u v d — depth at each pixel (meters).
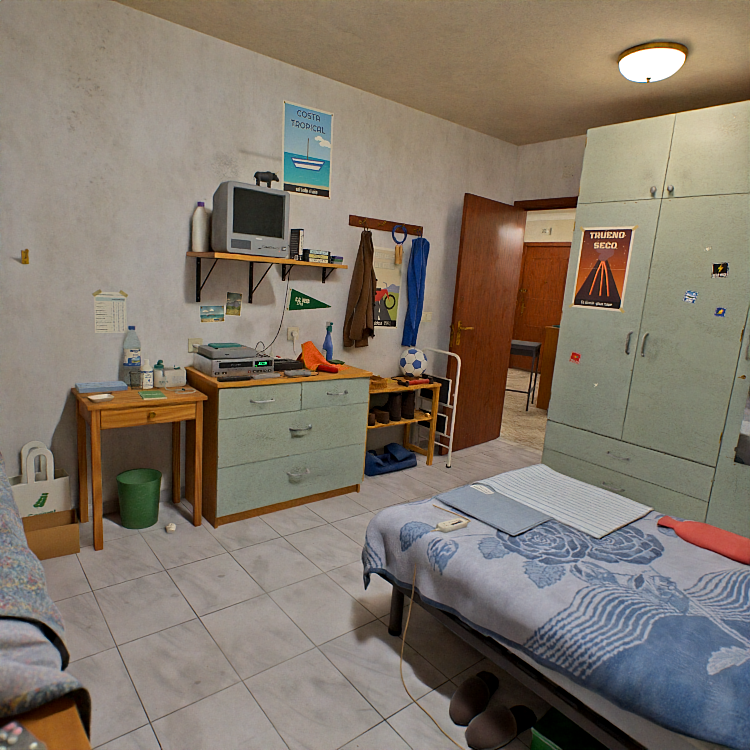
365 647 1.983
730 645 1.353
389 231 3.735
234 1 2.369
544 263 8.444
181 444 3.069
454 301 4.007
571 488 2.342
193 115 2.766
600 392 3.359
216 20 2.566
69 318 2.585
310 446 3.056
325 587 2.343
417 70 2.994
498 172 4.333
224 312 3.078
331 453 3.167
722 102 3.131
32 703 0.717
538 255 8.520
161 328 2.871
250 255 2.839
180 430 3.049
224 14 2.498
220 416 2.665
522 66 2.834
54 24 2.330
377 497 3.342
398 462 4.003
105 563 2.401
